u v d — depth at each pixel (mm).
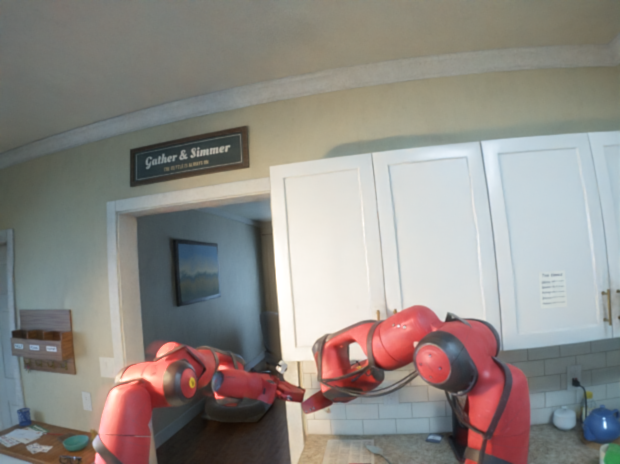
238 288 5567
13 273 1985
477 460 514
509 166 1143
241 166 1671
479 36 1323
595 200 1064
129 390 666
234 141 1701
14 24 959
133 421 631
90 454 1533
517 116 1440
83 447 1563
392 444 1371
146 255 3319
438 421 1420
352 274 1235
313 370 1548
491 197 1143
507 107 1451
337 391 854
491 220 1147
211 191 1700
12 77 1251
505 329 1105
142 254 3258
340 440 1452
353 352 1208
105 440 598
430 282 1178
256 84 1634
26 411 1823
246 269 6001
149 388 725
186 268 3984
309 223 1279
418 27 1270
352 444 1406
